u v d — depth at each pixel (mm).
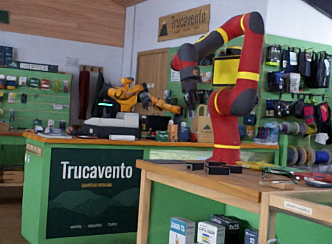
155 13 7410
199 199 2578
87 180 4007
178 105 6677
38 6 7561
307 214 1466
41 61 7632
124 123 4313
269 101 5270
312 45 5598
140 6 7856
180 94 6646
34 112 6000
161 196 2457
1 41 7309
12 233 4320
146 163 2330
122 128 4268
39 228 3811
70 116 7921
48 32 7663
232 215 2616
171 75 6870
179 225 2364
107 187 4102
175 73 6780
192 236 2350
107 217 4117
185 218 2539
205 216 2604
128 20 8218
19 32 7436
